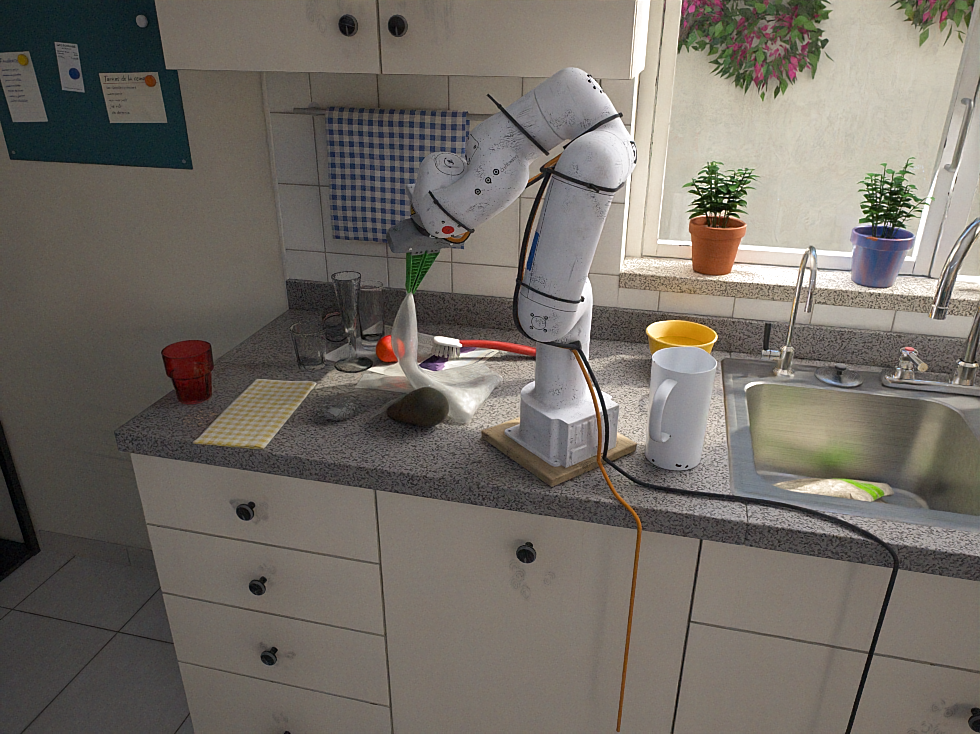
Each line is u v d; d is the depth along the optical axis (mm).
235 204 1702
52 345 2010
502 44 1112
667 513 1035
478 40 1117
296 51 1191
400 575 1233
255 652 1402
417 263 1225
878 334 1452
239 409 1292
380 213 1559
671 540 1077
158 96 1632
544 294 948
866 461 1414
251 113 1603
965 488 1233
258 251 1737
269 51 1202
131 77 1629
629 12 1053
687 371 1154
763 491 1074
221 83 1591
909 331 1452
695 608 1116
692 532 1038
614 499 1058
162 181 1723
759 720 1174
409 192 1170
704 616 1118
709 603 1106
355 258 1679
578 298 956
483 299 1625
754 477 1108
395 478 1126
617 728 1189
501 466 1136
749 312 1513
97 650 1982
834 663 1096
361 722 1411
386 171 1520
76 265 1881
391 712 1387
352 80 1517
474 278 1629
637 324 1563
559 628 1197
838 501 1053
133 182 1743
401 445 1190
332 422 1258
